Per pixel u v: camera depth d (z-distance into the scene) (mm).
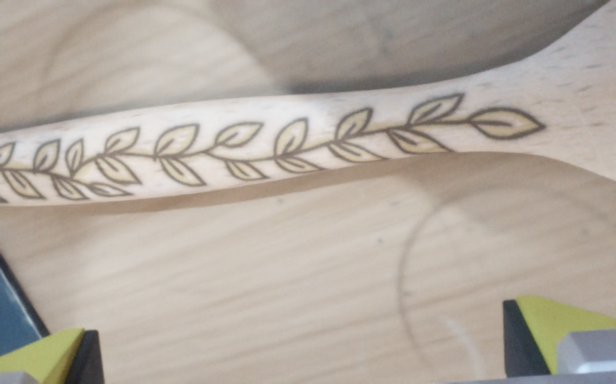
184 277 356
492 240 309
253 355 355
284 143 307
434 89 288
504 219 306
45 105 354
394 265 324
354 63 308
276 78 319
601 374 131
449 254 316
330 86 313
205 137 316
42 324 386
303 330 345
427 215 315
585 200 295
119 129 328
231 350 358
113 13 333
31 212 372
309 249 334
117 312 372
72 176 339
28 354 171
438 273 319
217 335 358
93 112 348
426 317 326
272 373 355
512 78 278
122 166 330
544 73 275
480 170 304
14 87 357
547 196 299
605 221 295
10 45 352
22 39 349
